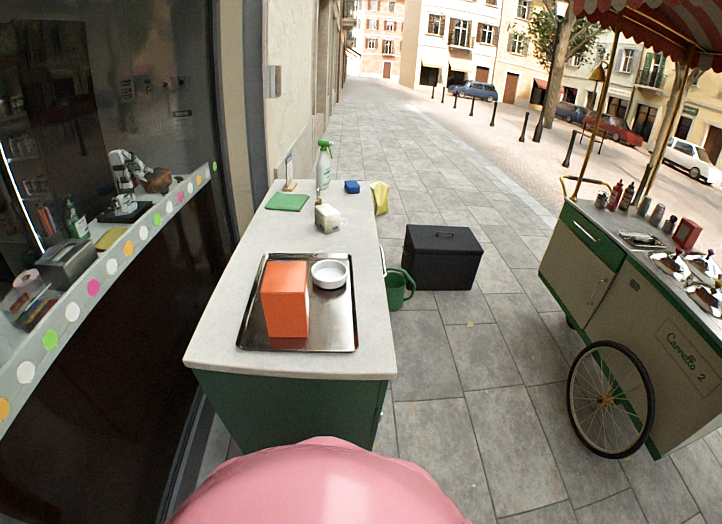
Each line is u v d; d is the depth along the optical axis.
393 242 2.805
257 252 0.982
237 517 0.208
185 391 1.241
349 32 25.601
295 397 0.707
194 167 1.933
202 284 1.507
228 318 0.728
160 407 1.011
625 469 1.025
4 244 1.632
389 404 1.465
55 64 1.154
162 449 0.967
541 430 1.295
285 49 2.124
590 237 1.337
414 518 0.229
